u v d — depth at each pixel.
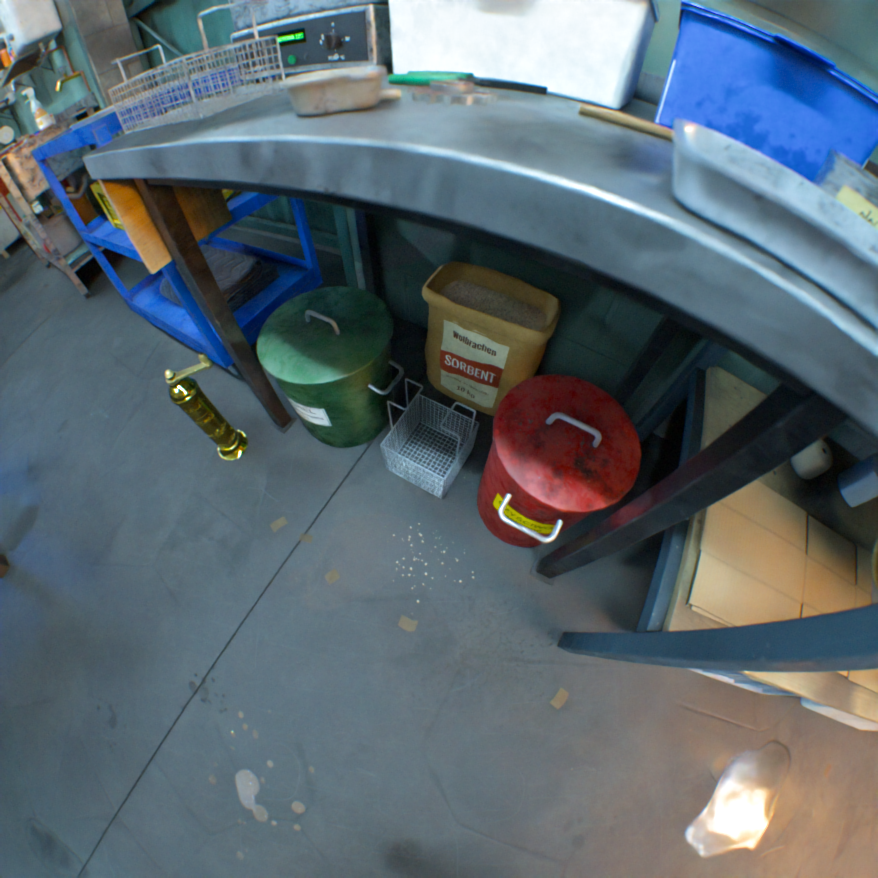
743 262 0.111
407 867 0.440
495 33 0.251
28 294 1.526
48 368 1.145
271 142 0.181
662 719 0.593
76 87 0.837
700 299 0.135
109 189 0.354
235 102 0.294
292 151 0.181
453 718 0.627
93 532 0.796
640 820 0.466
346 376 0.683
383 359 0.765
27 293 1.536
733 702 0.586
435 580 0.786
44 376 1.120
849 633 0.135
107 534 0.798
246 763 0.547
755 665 0.216
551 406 0.604
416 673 0.678
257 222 1.534
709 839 0.401
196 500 0.868
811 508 0.489
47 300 1.448
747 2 0.184
